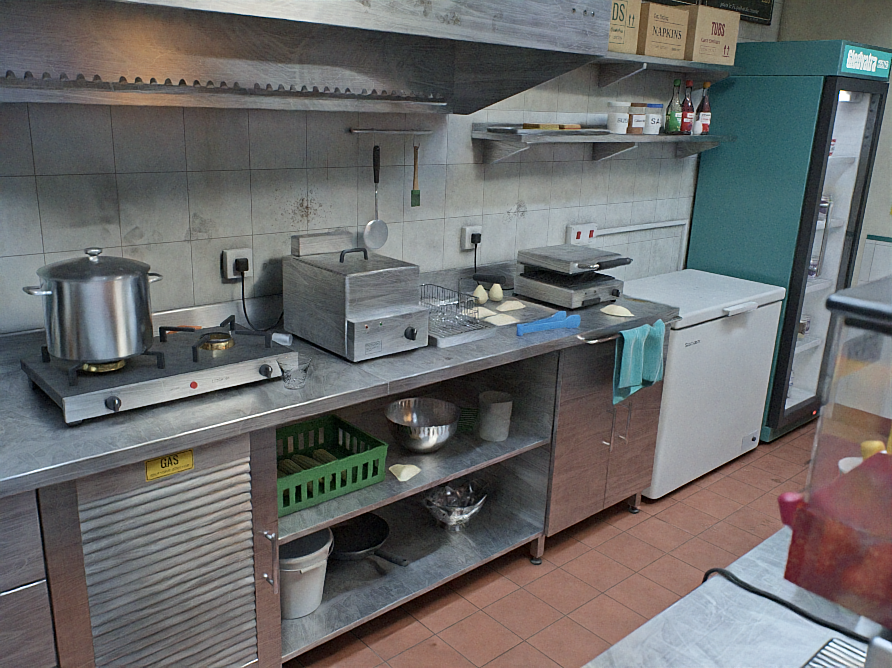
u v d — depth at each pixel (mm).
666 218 3946
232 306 2415
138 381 1795
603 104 3403
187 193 2255
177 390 1844
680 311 3136
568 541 3033
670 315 2954
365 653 2374
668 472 3317
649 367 2838
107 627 1736
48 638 1646
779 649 1064
